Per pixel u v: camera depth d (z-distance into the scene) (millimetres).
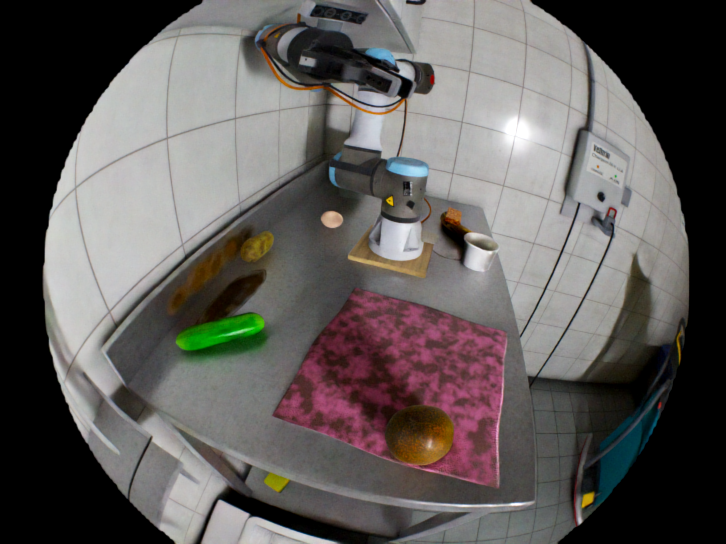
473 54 745
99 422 243
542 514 796
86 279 254
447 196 1080
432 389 402
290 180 867
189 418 314
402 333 490
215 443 301
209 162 483
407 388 401
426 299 570
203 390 355
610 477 638
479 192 1039
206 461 495
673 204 682
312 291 559
